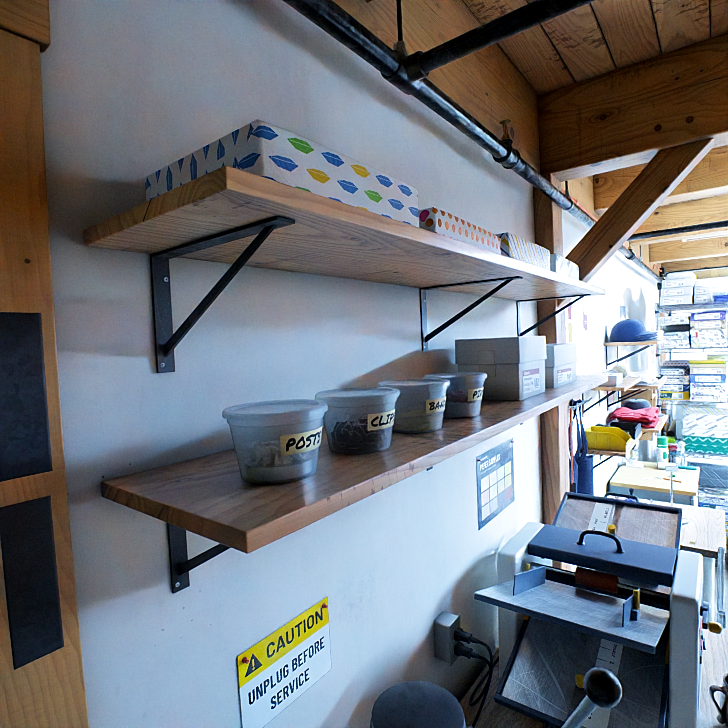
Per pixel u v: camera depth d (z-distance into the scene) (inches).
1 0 17.33
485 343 42.50
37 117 18.49
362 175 21.18
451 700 23.25
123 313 21.97
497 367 42.08
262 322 28.68
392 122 40.32
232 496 18.11
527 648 47.28
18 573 17.82
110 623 21.25
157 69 23.34
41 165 18.61
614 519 57.07
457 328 49.74
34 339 18.40
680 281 132.10
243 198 15.11
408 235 22.28
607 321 116.28
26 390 18.16
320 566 32.53
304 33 31.79
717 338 129.32
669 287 133.84
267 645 28.58
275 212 16.88
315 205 17.19
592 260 67.08
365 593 36.57
